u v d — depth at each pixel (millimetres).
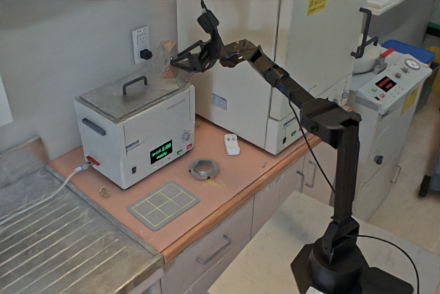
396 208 2620
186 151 1555
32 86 1374
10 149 1389
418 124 3311
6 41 1260
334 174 2031
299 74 1443
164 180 1462
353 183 1077
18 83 1336
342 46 1591
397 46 3159
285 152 1594
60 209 1352
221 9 1431
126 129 1299
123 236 1276
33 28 1303
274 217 1390
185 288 1432
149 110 1338
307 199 1456
